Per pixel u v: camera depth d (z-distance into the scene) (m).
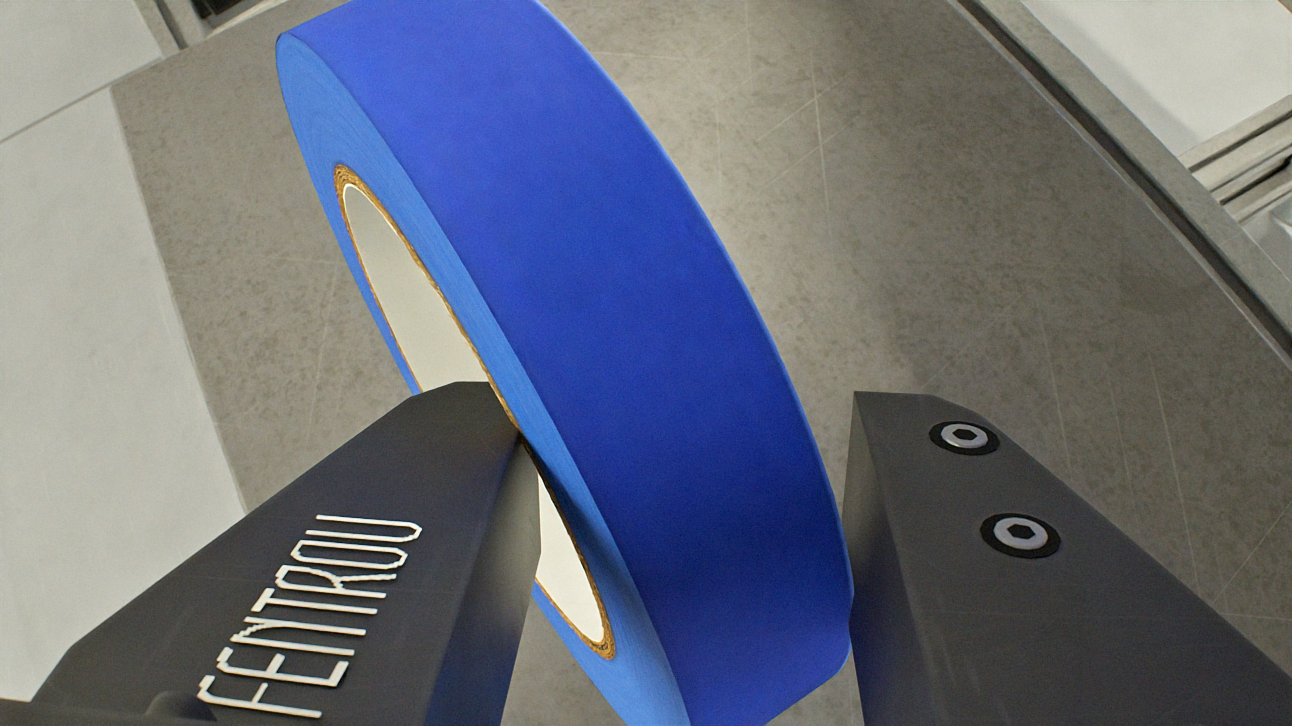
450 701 0.094
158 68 0.402
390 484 0.117
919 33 0.377
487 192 0.112
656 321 0.113
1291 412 0.295
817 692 0.271
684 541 0.116
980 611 0.097
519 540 0.131
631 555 0.113
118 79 1.449
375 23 0.129
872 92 0.365
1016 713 0.084
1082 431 0.299
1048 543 0.107
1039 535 0.108
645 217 0.114
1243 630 0.267
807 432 0.119
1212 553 0.278
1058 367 0.309
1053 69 0.391
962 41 0.374
